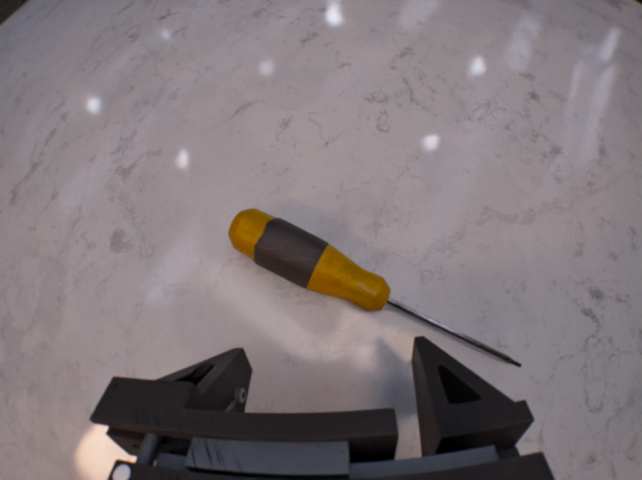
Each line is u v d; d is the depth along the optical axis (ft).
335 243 0.649
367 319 0.598
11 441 0.554
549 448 0.478
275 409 0.558
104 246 0.694
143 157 0.765
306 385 0.569
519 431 0.264
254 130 0.755
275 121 0.758
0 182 0.815
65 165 0.793
